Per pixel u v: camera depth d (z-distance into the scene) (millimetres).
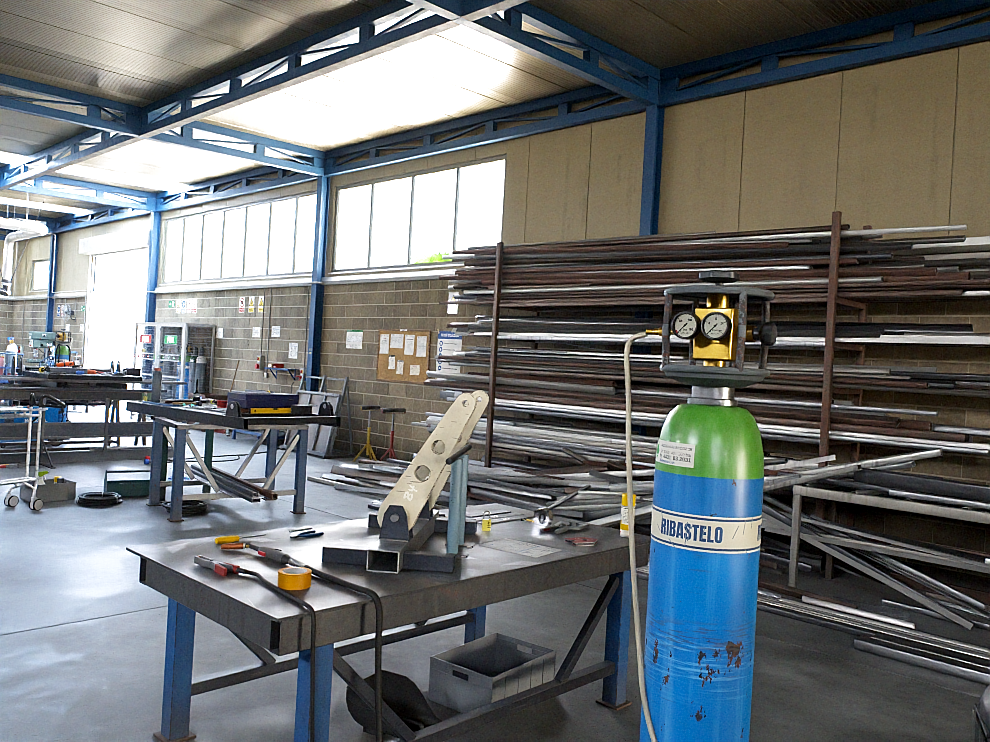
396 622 2772
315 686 2544
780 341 7183
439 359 10675
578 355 9309
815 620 5210
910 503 5442
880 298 6863
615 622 3759
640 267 8263
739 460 1484
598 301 8573
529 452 9161
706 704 1478
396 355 12300
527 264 9380
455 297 10357
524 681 3692
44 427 10242
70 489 7988
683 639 1492
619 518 6908
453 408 3155
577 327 8825
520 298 9452
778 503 6644
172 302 17612
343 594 2672
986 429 6408
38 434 7493
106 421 10783
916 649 4645
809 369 7155
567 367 8899
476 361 9882
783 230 7243
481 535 3726
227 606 2670
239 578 2792
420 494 3166
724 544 1478
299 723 2568
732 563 1481
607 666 3705
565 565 3429
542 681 3805
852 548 6081
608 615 3787
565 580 3433
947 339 6319
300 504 7945
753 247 7426
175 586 2929
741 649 1495
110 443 12074
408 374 12090
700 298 1669
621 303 8369
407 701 3472
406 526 3150
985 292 6242
